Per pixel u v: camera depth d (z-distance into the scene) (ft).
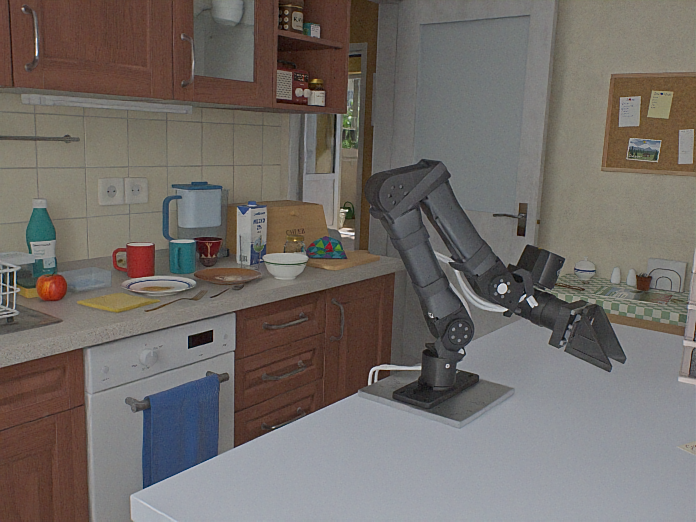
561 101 10.232
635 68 9.552
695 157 9.193
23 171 6.307
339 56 8.197
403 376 4.139
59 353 4.776
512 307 3.838
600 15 9.747
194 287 6.198
